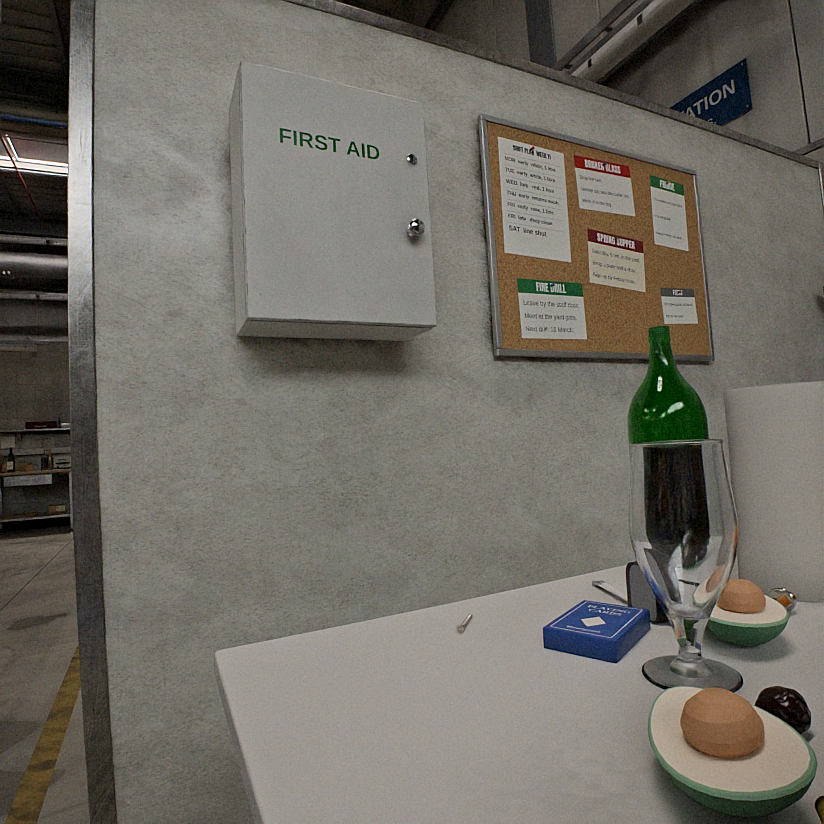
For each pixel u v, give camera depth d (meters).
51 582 3.960
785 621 0.419
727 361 1.665
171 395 0.970
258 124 0.914
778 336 1.797
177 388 0.975
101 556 0.905
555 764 0.303
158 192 0.983
